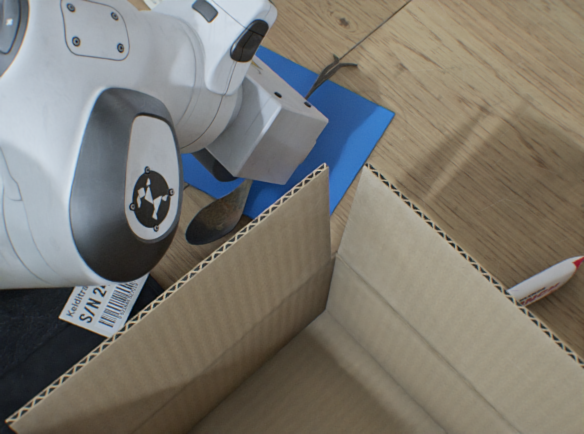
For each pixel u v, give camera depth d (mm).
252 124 612
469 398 550
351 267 569
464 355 515
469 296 469
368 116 746
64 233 472
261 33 571
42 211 474
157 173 499
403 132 744
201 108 563
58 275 498
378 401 640
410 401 641
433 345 540
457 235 704
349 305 617
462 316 489
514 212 714
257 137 609
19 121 464
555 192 723
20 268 506
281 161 646
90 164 472
